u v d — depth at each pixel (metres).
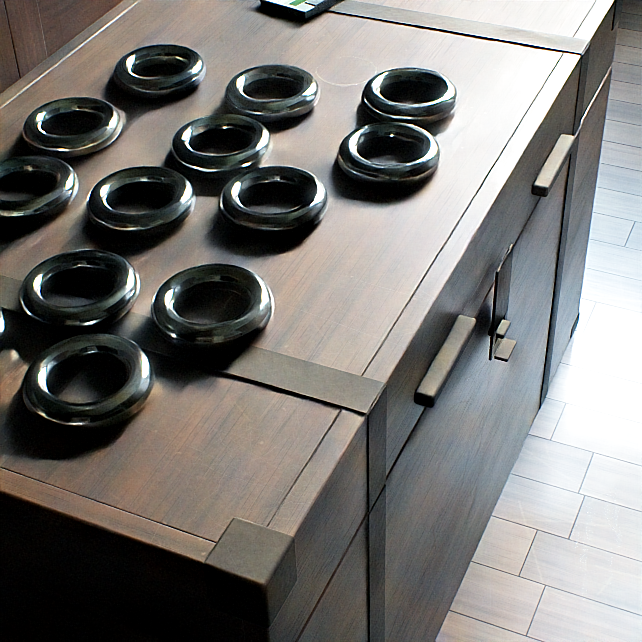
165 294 0.840
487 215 0.944
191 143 1.015
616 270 1.661
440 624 1.199
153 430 0.764
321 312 0.852
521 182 1.033
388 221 0.937
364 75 1.126
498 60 1.142
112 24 1.229
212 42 1.189
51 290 0.879
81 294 0.877
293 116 1.057
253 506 0.712
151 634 0.754
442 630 1.206
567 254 1.360
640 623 1.204
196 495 0.720
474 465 1.154
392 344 0.822
